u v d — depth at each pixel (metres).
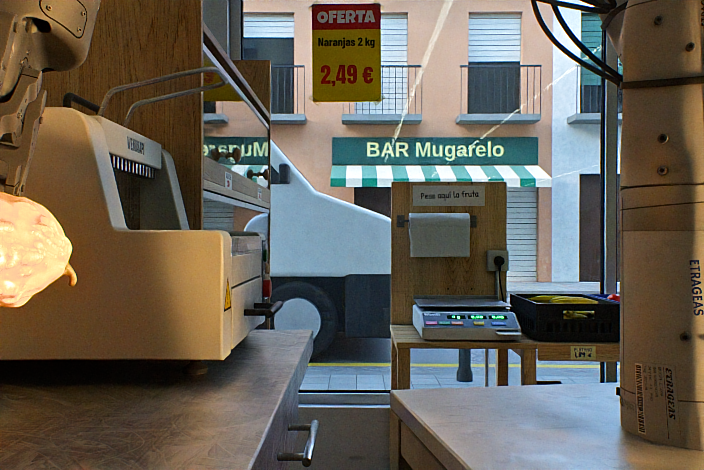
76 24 0.373
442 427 0.477
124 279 0.815
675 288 0.439
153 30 1.242
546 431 0.469
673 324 0.440
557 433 0.465
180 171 1.241
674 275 0.439
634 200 0.463
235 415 0.642
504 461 0.407
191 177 1.241
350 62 2.865
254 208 1.899
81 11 0.376
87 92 1.243
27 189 0.817
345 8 2.865
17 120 0.343
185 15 1.241
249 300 1.005
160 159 1.132
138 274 0.815
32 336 0.816
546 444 0.440
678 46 0.437
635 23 0.451
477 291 2.767
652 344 0.450
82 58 0.391
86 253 0.816
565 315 2.418
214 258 0.814
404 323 2.769
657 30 0.442
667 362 0.442
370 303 5.586
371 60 2.864
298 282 5.613
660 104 0.443
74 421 0.624
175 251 0.815
